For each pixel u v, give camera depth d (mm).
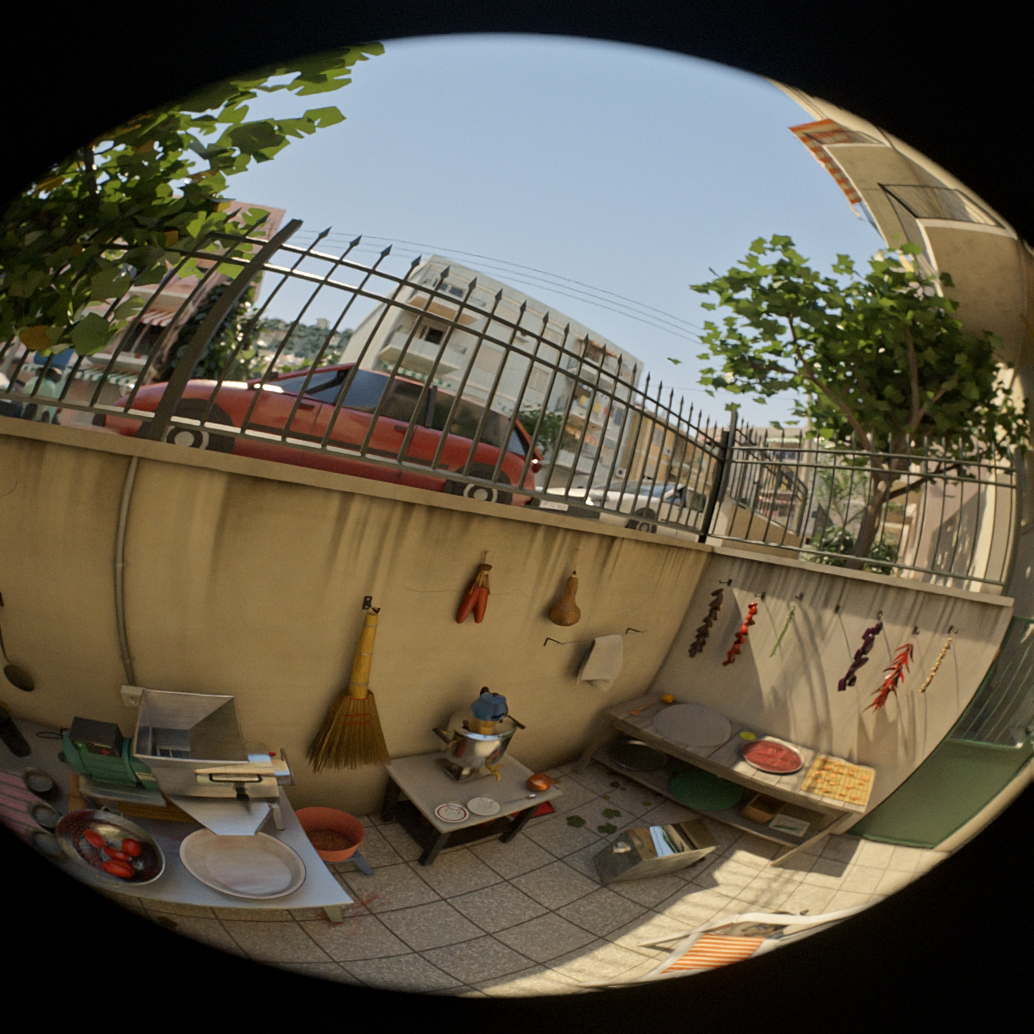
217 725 569
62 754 321
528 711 1522
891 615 1184
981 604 761
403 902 497
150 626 687
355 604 1010
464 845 989
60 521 527
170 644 719
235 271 835
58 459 502
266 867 312
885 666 1104
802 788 821
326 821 790
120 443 582
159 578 701
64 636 525
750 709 1600
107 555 614
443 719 1259
